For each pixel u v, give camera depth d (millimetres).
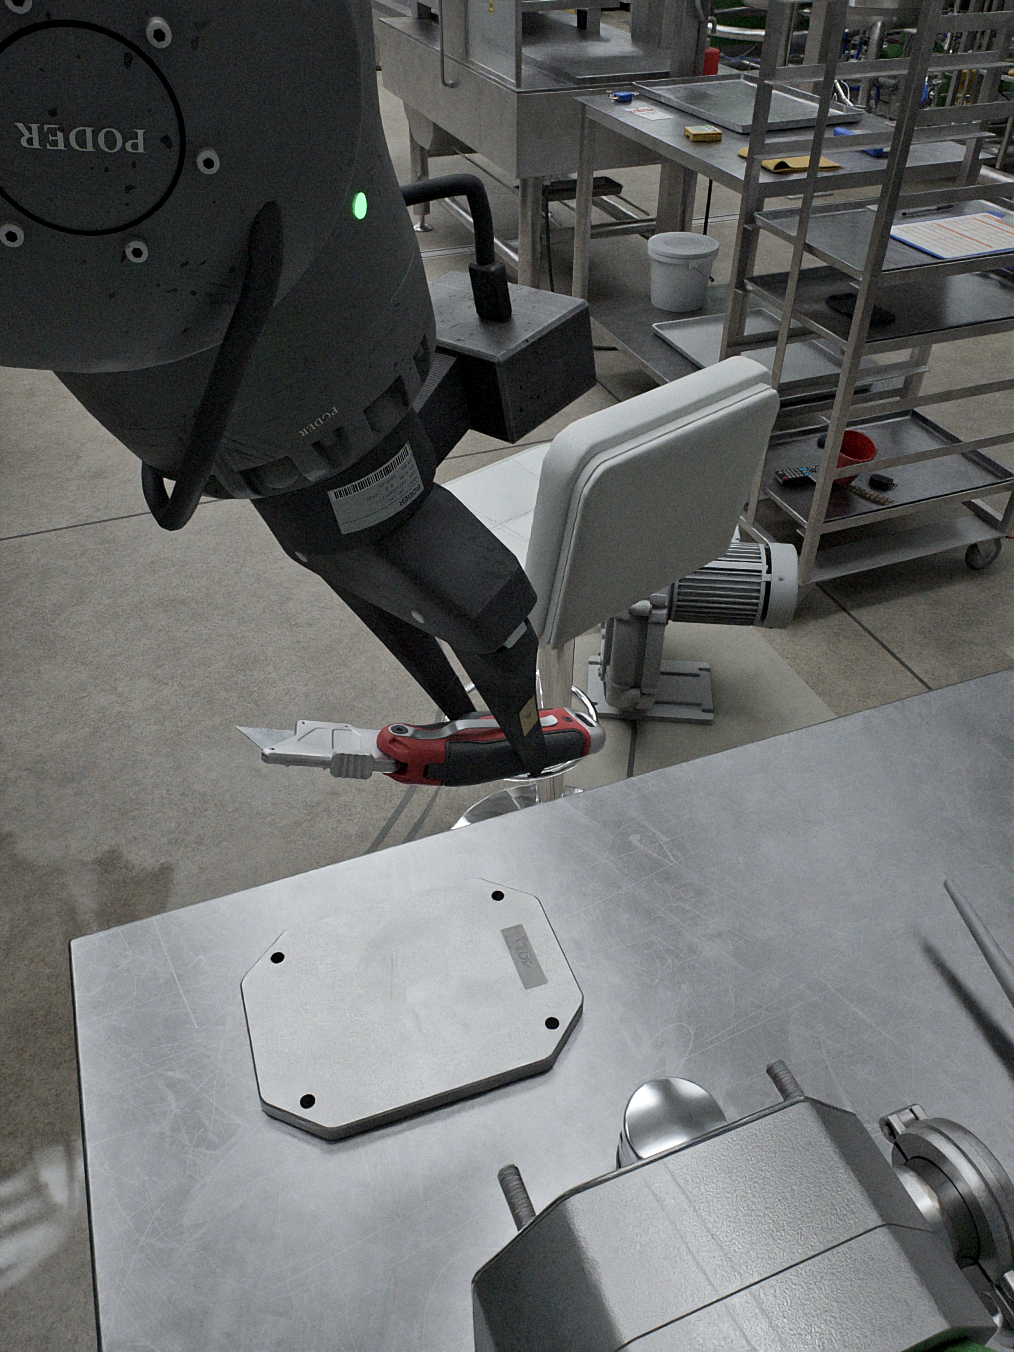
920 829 797
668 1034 662
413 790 2058
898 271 1980
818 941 717
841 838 789
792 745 868
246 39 165
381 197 249
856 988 688
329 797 2044
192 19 158
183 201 174
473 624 327
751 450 1294
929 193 1900
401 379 276
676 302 3356
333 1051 636
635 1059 648
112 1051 651
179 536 2779
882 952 710
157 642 2423
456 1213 576
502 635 337
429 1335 530
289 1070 627
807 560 2346
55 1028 1653
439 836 789
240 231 185
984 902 743
